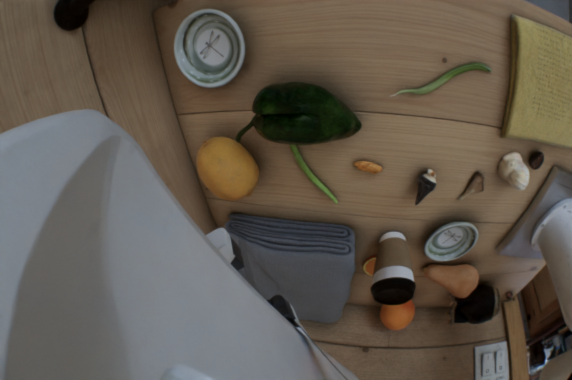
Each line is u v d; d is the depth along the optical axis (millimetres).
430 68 197
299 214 376
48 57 129
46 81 134
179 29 227
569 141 137
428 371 318
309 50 229
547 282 630
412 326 428
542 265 266
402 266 275
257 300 56
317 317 448
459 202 272
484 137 211
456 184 259
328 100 220
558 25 85
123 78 229
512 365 213
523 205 229
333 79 241
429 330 404
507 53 146
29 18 92
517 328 282
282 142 245
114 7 184
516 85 151
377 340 424
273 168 337
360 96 242
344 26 203
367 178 300
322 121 228
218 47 245
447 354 334
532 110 154
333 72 236
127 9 203
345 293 354
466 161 237
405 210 310
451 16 155
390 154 270
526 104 155
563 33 84
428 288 405
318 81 247
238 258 98
